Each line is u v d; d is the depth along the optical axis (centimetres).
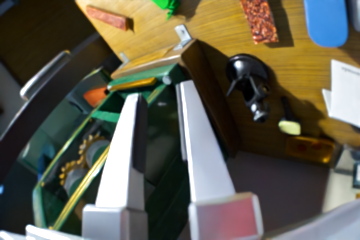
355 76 12.3
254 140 37.7
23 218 42.8
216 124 31.1
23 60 80.3
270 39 17.1
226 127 33.5
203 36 23.4
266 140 35.0
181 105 5.9
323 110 20.4
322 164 29.0
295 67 18.7
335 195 23.9
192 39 24.6
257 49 20.3
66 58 104.9
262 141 36.1
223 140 34.4
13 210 40.7
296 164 33.8
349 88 12.6
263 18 15.5
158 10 23.2
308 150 28.4
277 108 26.3
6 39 65.7
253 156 41.8
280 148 34.1
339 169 25.7
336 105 13.1
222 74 27.7
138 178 5.4
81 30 107.5
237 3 16.5
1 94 72.5
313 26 10.9
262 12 15.0
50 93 31.3
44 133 100.4
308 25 11.2
